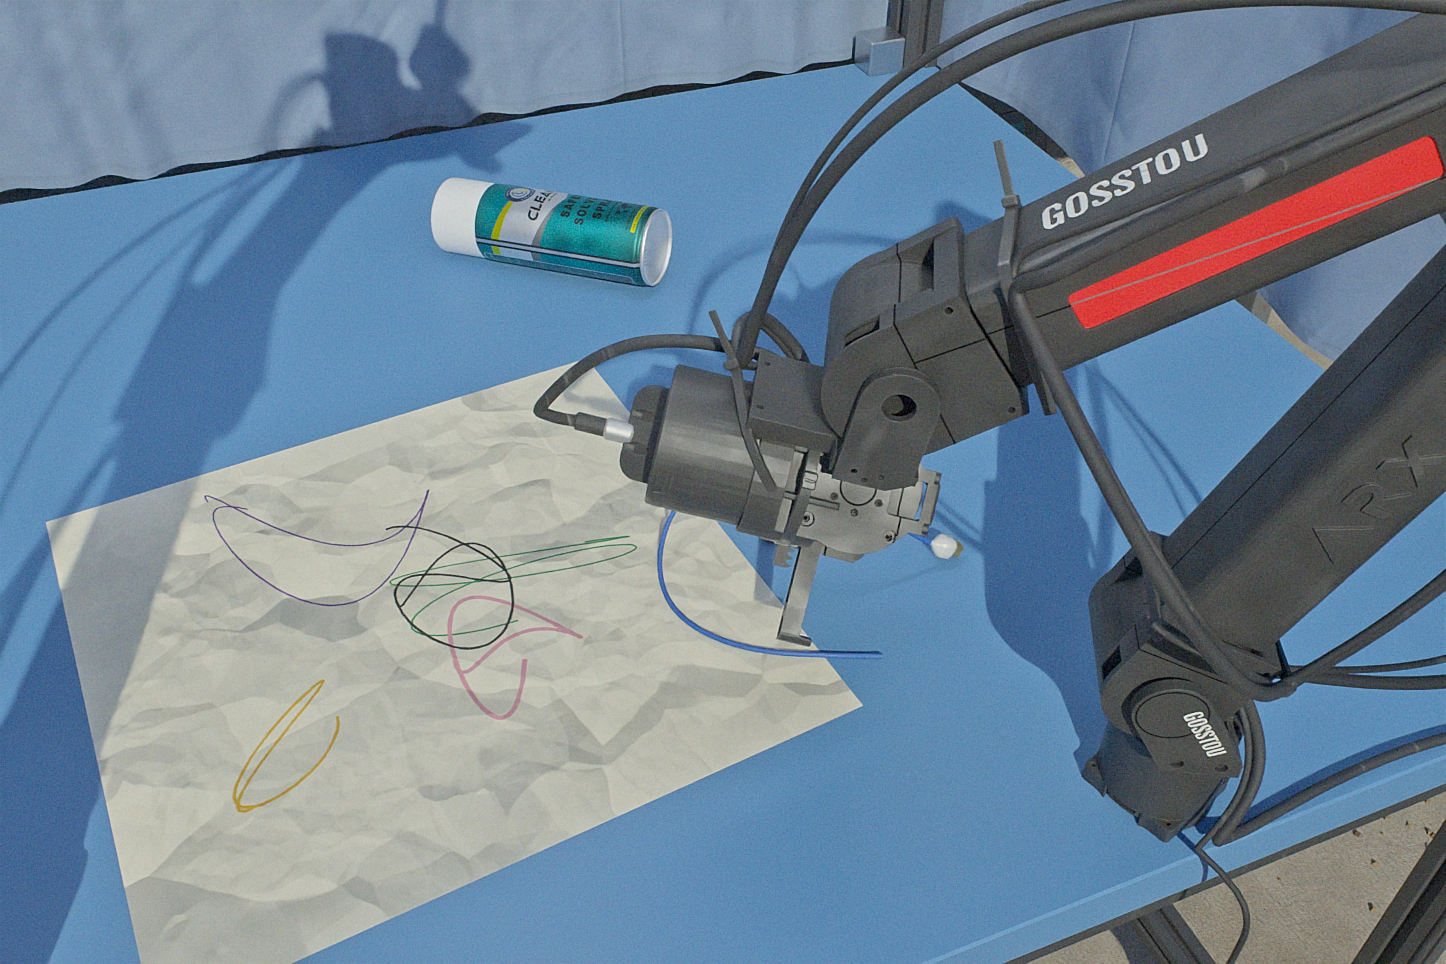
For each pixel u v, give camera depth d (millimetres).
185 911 603
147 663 719
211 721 689
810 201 441
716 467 519
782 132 1230
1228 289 440
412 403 903
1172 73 1024
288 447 865
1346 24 872
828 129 1236
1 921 599
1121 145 1098
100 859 625
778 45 1316
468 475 844
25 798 651
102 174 1154
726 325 979
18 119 1092
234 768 665
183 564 779
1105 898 618
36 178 1130
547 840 634
